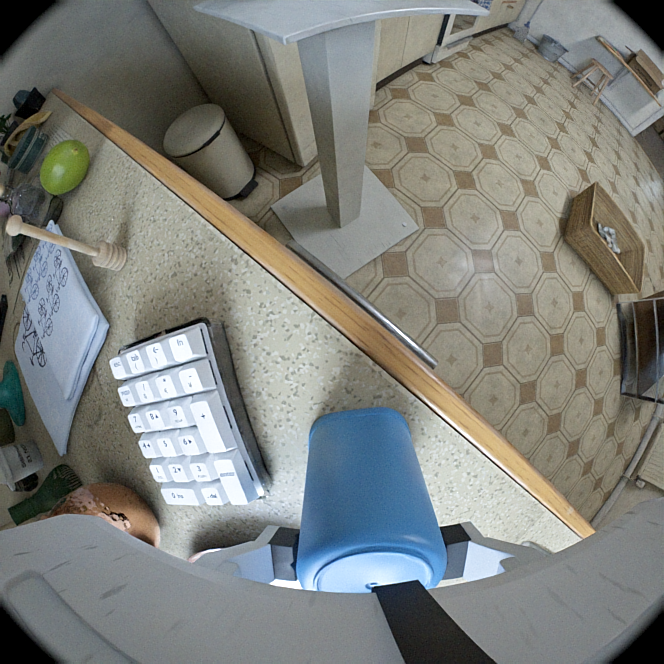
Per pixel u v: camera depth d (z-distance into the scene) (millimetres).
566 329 1003
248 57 460
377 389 154
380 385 154
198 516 161
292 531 81
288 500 157
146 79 522
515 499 147
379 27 511
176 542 163
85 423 168
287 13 135
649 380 797
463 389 1036
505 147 1019
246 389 158
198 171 819
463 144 1033
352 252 1050
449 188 1039
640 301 809
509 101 1010
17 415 170
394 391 153
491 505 149
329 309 155
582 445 987
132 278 164
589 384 990
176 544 163
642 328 807
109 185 167
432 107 1041
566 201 997
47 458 175
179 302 161
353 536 57
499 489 149
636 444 941
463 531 70
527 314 1019
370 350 154
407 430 138
